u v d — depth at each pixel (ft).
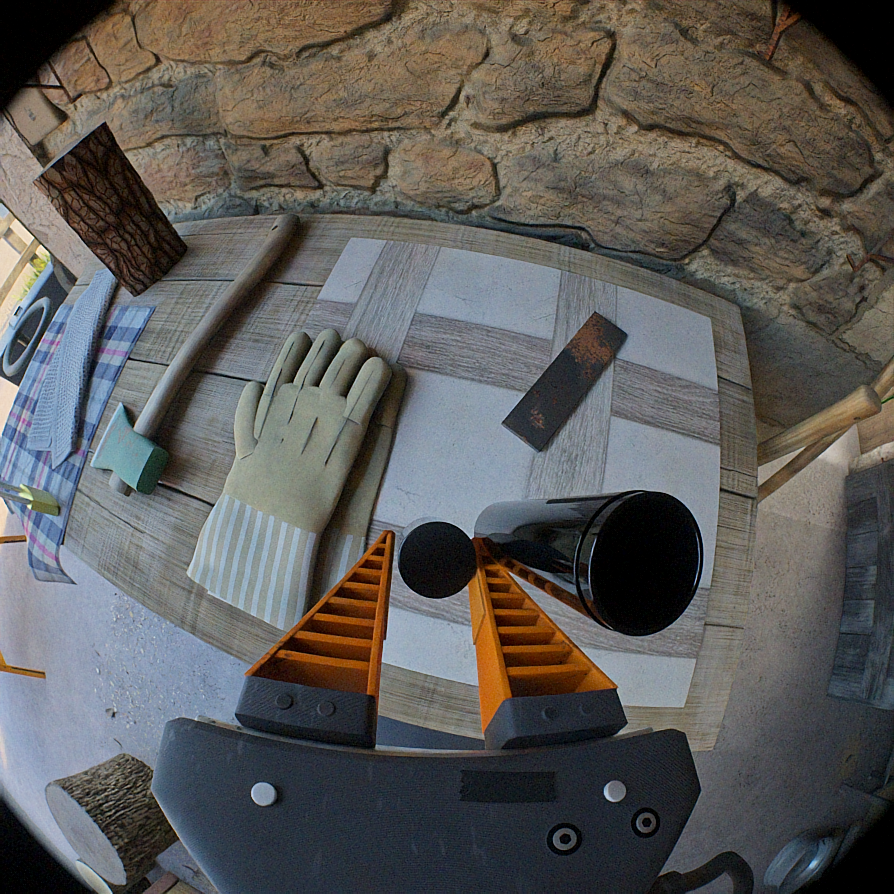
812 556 3.279
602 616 0.213
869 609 2.499
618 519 0.329
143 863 1.443
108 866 1.105
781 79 0.387
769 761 2.518
